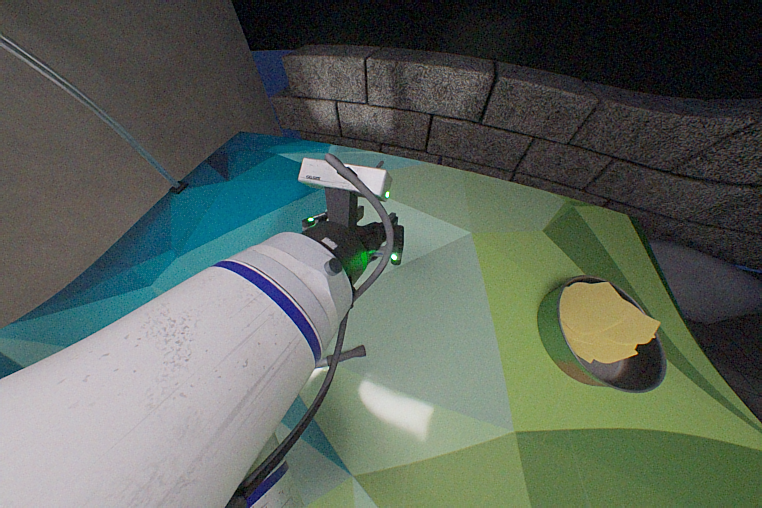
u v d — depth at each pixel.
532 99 1.032
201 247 0.599
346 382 0.416
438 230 0.628
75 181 0.805
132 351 0.061
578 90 0.966
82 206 0.844
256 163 0.824
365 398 0.400
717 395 0.378
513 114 1.133
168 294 0.088
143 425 0.051
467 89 1.121
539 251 0.585
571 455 0.332
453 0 1.466
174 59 1.007
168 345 0.067
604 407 0.371
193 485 0.055
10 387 0.051
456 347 0.451
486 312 0.493
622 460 0.325
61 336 0.447
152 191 1.125
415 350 0.450
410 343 0.458
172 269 0.557
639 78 1.097
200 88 1.198
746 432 0.351
